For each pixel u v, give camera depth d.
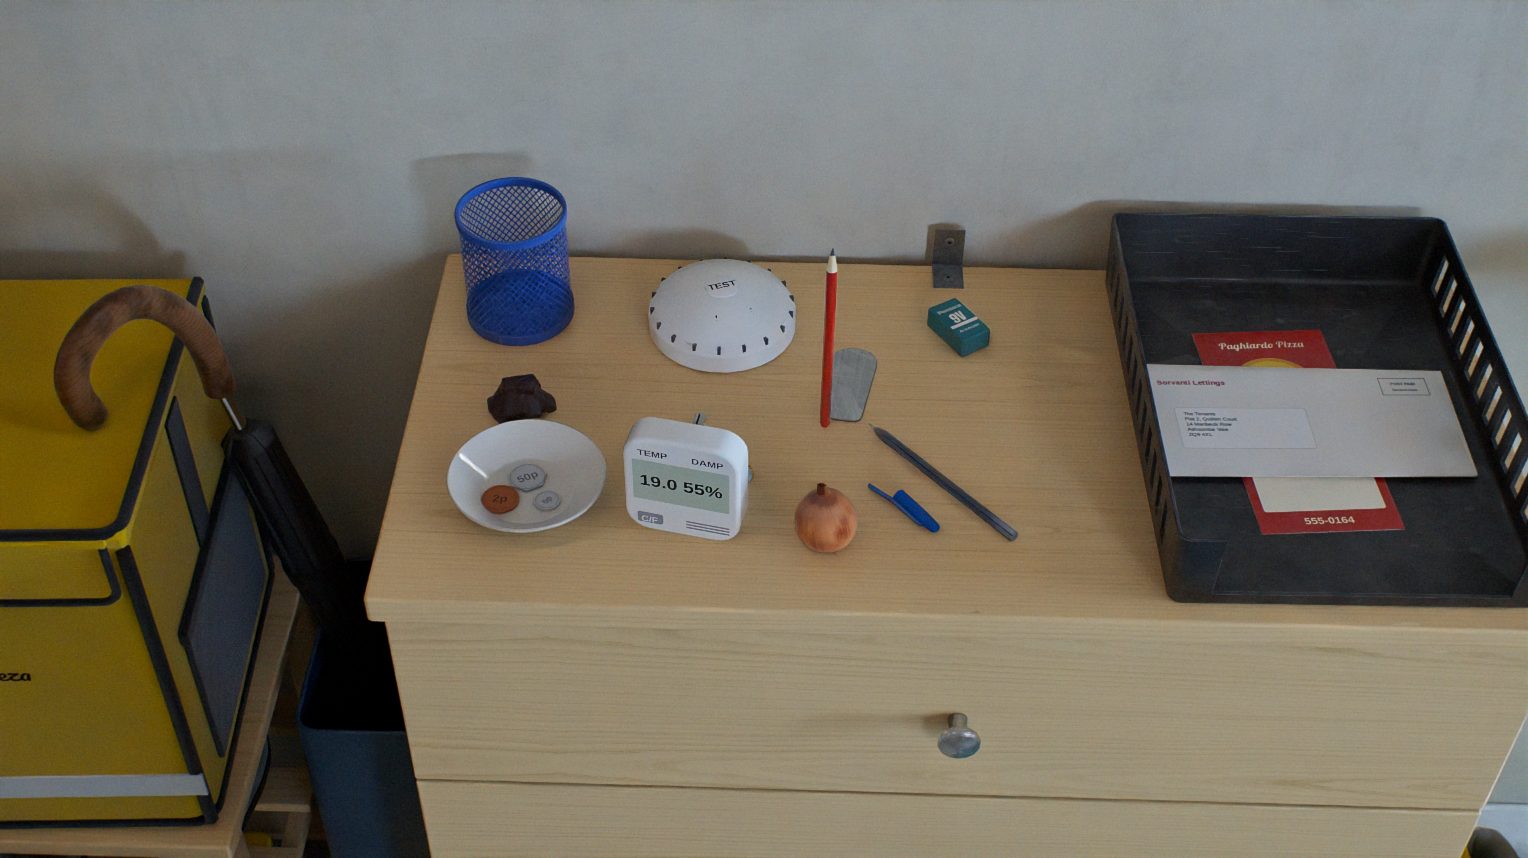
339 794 1.618
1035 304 1.443
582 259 1.478
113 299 1.294
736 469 1.204
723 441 1.205
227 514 1.513
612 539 1.256
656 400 1.358
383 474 1.672
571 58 1.369
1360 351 1.400
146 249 1.503
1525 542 1.249
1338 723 1.282
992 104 1.387
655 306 1.397
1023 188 1.438
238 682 1.543
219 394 1.390
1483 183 1.423
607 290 1.450
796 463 1.311
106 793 1.457
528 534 1.259
